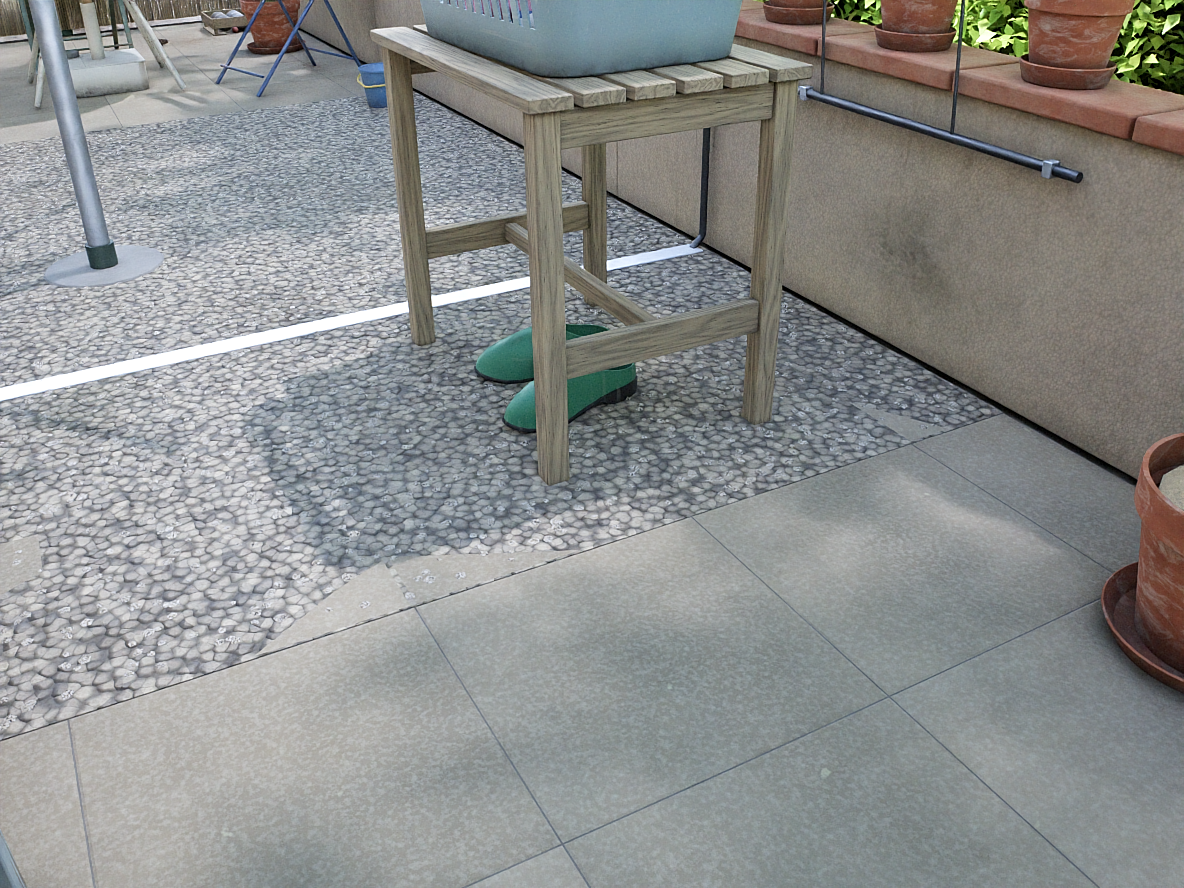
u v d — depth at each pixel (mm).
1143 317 1443
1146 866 952
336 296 2142
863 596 1300
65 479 1550
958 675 1176
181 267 2298
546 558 1373
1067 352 1574
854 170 1888
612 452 1602
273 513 1468
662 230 2465
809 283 2086
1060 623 1250
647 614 1275
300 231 2490
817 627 1251
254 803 1030
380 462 1583
